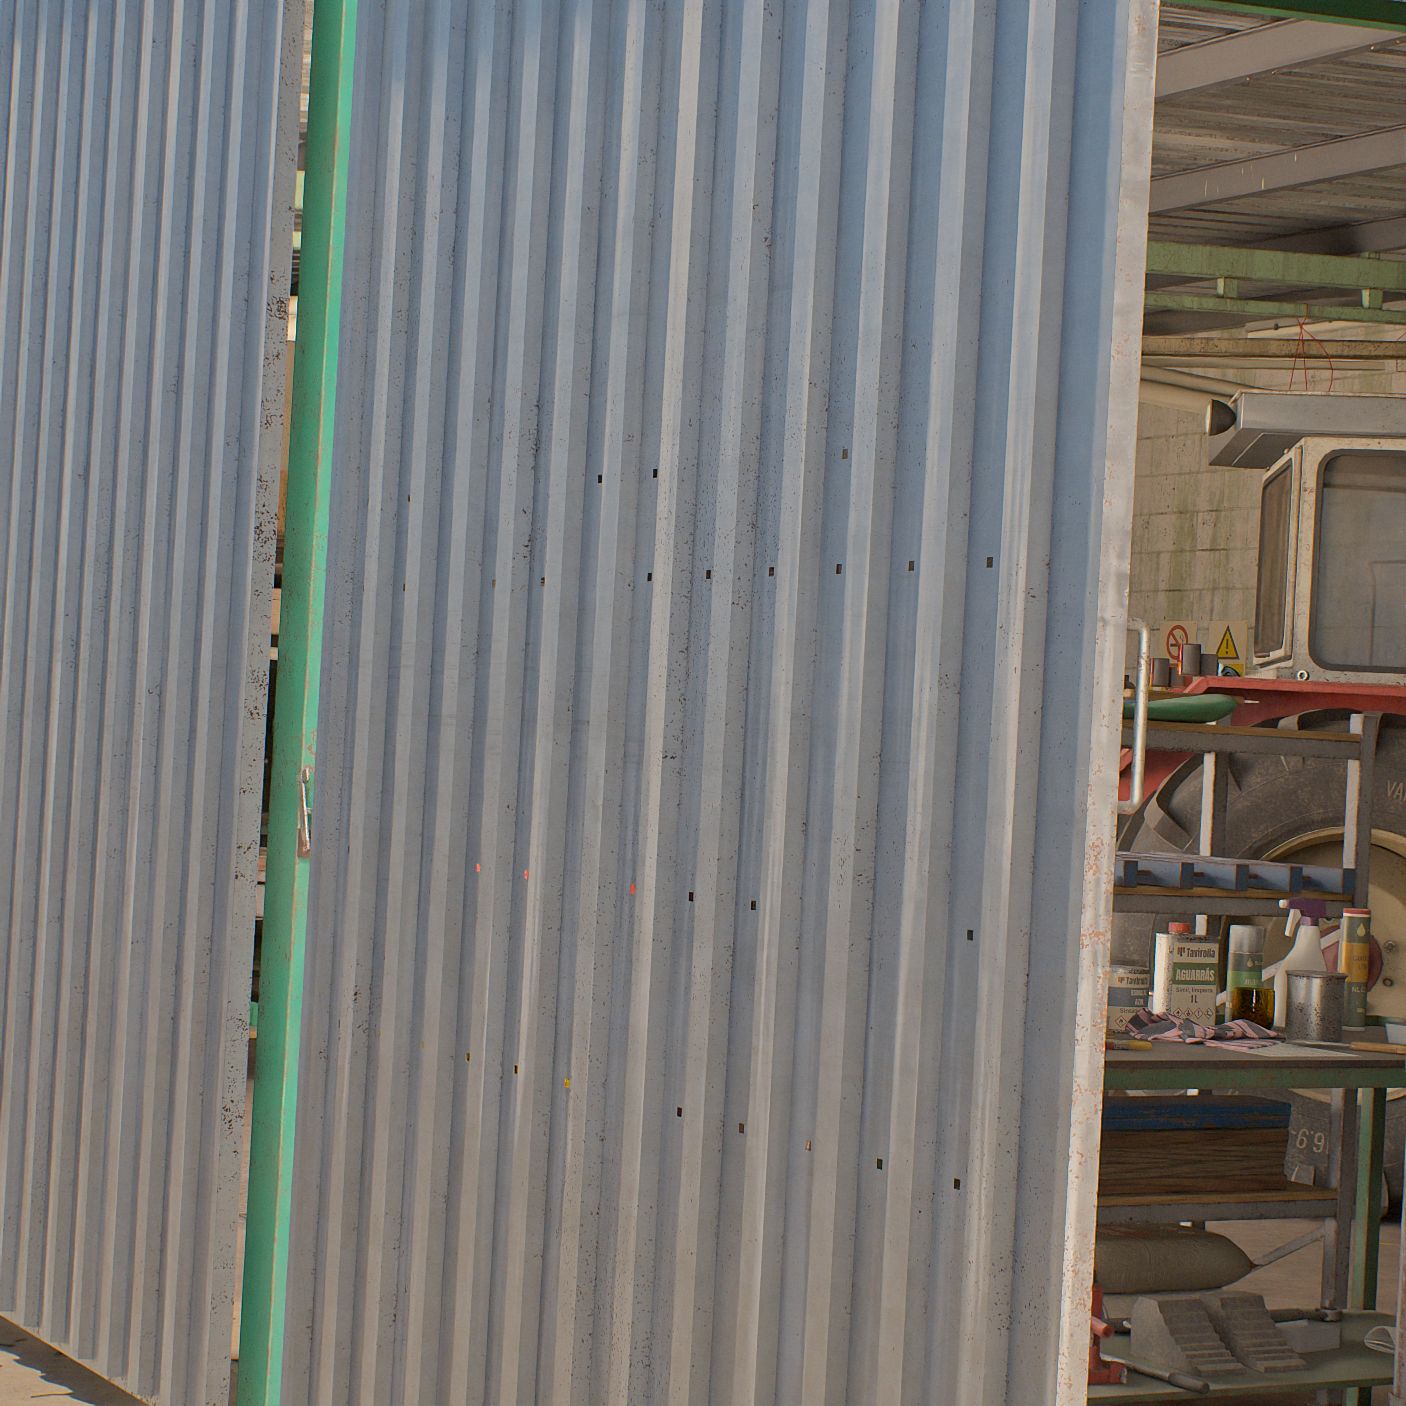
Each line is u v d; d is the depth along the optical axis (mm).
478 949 4601
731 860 4015
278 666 5593
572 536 4437
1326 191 12037
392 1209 4841
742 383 4021
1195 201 11405
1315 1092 9061
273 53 5319
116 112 5937
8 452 6474
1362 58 9287
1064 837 3414
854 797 3739
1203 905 6183
